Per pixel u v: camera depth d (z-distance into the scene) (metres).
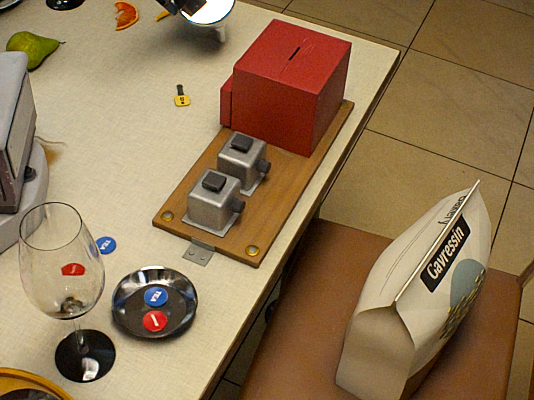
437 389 1.101
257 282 0.903
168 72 1.161
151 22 1.251
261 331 1.718
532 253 1.904
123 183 1.001
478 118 2.252
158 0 1.065
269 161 1.023
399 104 2.275
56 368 0.810
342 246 1.279
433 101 2.294
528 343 1.718
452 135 2.193
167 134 1.067
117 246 0.929
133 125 1.077
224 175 0.932
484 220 1.032
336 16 2.578
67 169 1.014
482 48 2.502
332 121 1.083
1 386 0.764
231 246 0.922
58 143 1.047
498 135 2.205
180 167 1.025
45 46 1.155
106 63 1.172
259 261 0.910
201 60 1.185
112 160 1.028
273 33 1.028
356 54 1.214
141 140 1.057
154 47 1.204
